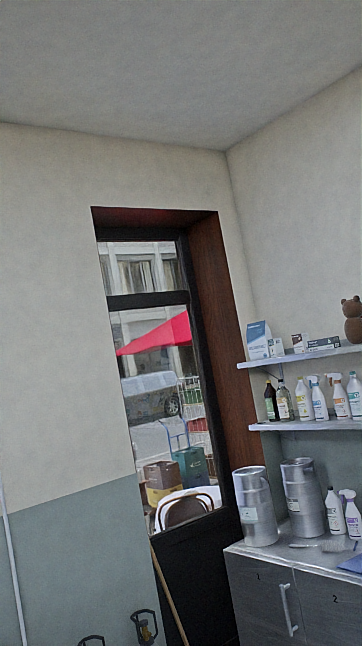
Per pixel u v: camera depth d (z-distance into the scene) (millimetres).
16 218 2640
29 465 2478
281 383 3409
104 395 2766
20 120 2695
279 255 3318
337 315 3029
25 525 2422
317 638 2542
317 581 2507
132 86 2566
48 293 2675
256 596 2848
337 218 2967
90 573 2565
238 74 2633
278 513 3348
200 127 3161
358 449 3007
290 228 3230
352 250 2913
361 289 2893
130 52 2288
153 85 2591
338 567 2511
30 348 2573
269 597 2771
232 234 3513
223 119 3109
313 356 2840
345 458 3082
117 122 2907
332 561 2599
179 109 2887
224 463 3585
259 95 2893
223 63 2509
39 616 2393
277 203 3290
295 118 3122
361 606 2327
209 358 3657
